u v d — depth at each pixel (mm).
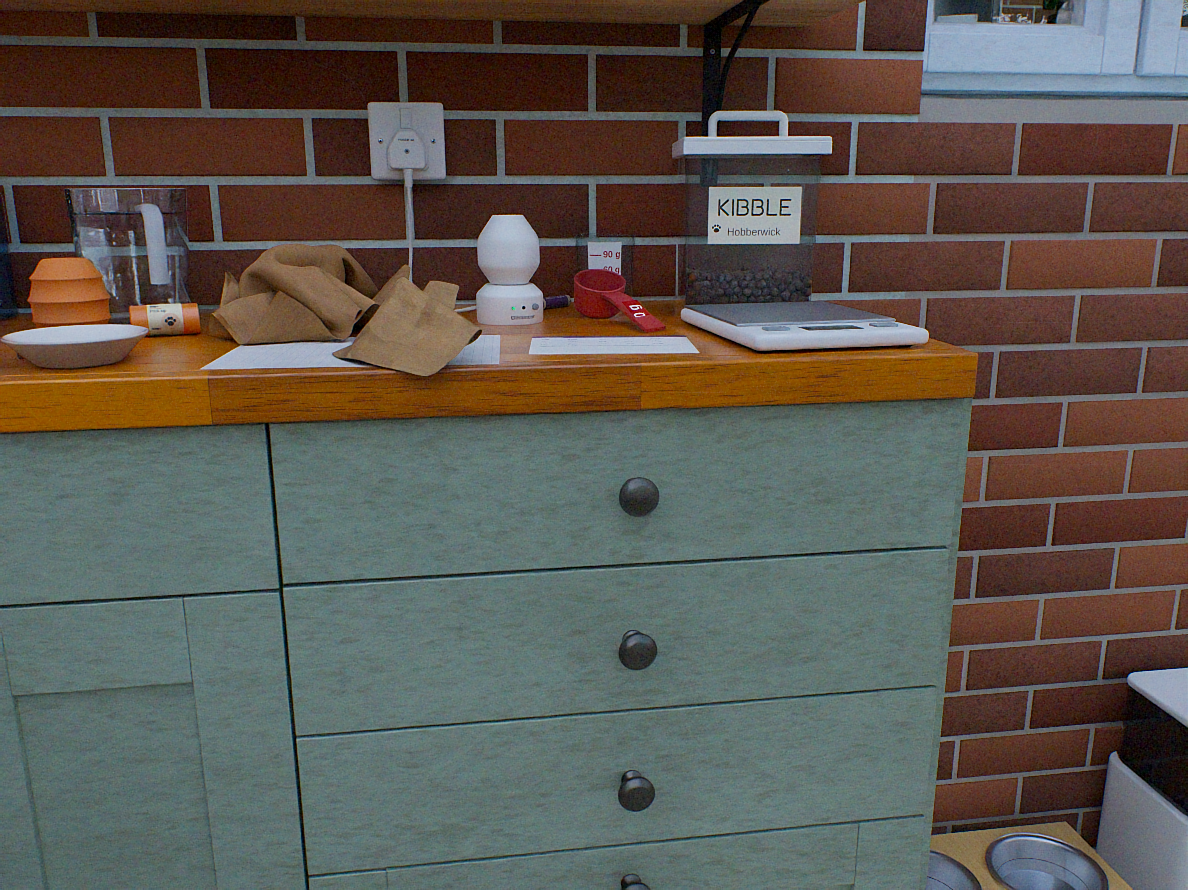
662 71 1198
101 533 793
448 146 1183
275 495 806
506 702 883
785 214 1069
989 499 1410
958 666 1473
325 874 903
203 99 1135
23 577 792
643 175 1230
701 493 861
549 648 876
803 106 1233
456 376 789
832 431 865
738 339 878
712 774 933
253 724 852
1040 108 1285
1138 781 1439
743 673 911
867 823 974
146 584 808
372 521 823
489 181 1205
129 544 798
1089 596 1479
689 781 931
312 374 772
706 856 955
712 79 1208
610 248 1158
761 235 1074
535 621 868
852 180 1271
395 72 1154
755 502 871
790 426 858
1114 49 1419
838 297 1307
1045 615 1474
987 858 1416
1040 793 1553
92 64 1105
